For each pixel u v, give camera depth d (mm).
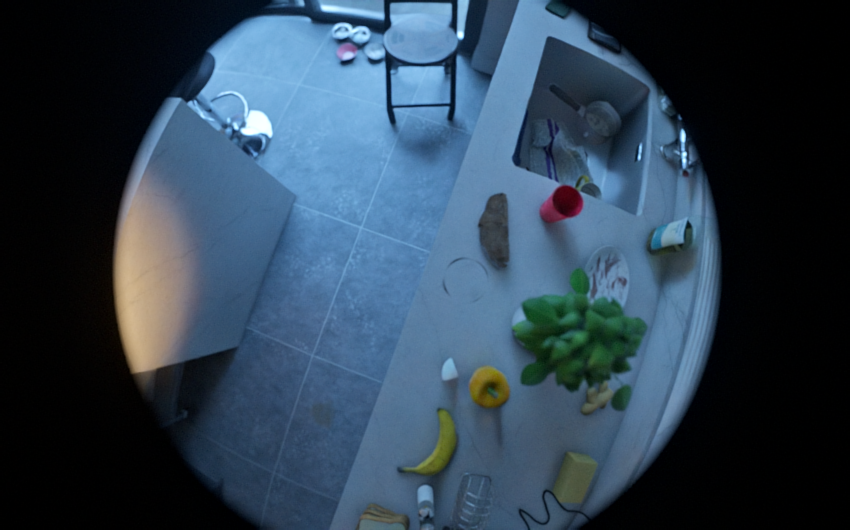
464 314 605
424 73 1658
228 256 1182
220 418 1457
